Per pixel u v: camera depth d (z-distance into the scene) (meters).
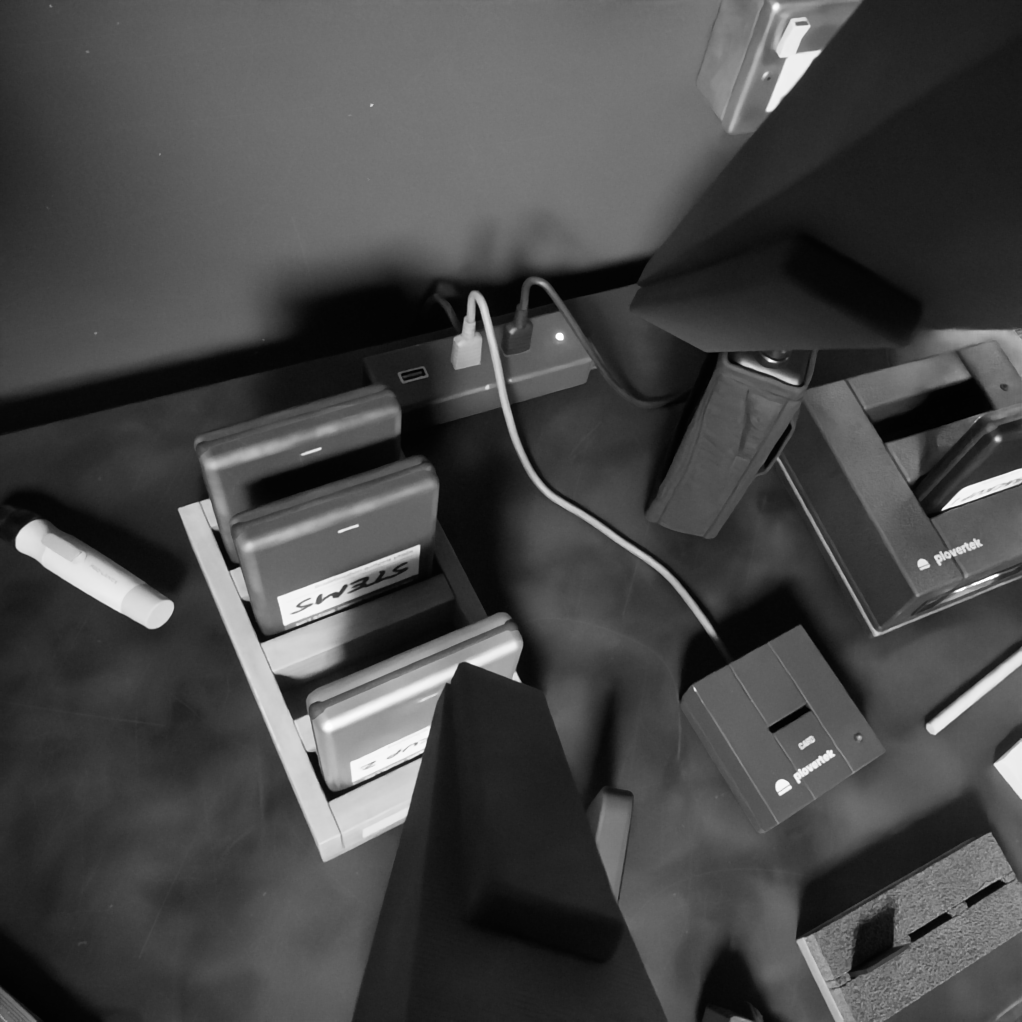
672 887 0.467
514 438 0.532
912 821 0.516
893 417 0.590
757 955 0.463
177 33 0.412
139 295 0.520
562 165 0.593
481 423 0.562
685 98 0.596
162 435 0.507
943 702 0.556
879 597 0.536
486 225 0.606
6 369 0.519
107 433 0.499
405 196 0.553
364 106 0.488
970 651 0.577
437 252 0.605
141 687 0.446
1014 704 0.568
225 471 0.383
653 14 0.528
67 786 0.420
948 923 0.470
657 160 0.632
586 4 0.501
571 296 0.714
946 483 0.517
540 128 0.559
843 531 0.549
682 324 0.065
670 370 0.618
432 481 0.399
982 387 0.592
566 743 0.487
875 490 0.531
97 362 0.546
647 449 0.584
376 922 0.426
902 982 0.451
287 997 0.405
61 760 0.424
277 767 0.446
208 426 0.516
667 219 0.691
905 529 0.524
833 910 0.483
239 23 0.422
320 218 0.536
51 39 0.390
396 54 0.472
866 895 0.491
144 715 0.441
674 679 0.518
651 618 0.532
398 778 0.419
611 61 0.542
